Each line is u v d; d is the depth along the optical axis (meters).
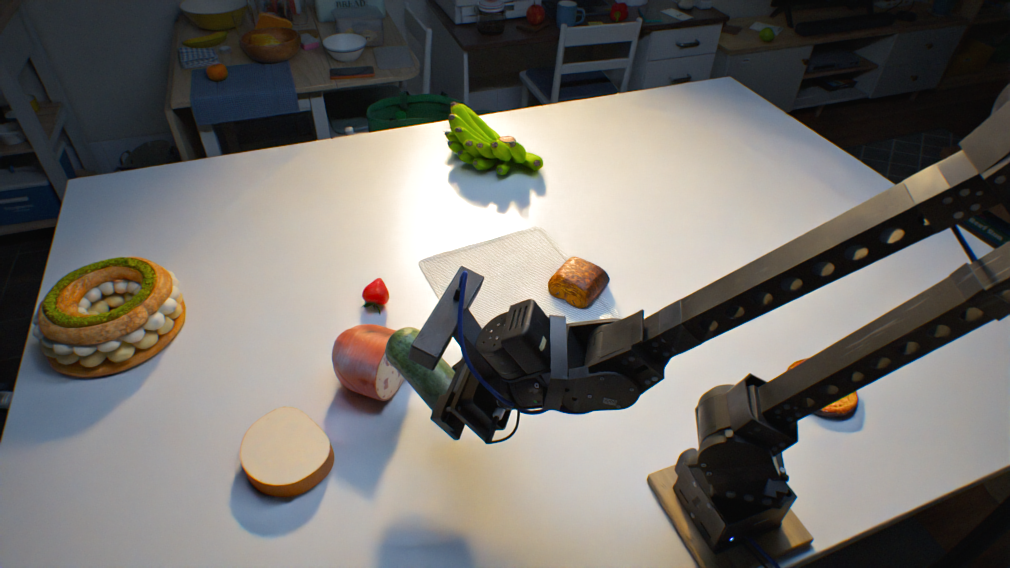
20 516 0.736
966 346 0.992
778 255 0.521
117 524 0.732
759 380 0.657
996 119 0.420
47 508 0.745
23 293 2.302
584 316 1.015
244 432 0.833
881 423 0.874
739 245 1.174
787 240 1.190
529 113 1.558
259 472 0.758
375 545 0.722
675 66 2.749
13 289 2.316
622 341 0.591
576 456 0.819
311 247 1.133
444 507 0.760
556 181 1.324
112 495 0.760
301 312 1.006
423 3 2.771
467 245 1.147
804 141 1.489
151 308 0.904
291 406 0.867
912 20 3.387
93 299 0.943
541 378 0.635
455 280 0.677
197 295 1.029
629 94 1.658
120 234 1.145
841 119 3.569
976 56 3.845
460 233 1.177
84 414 0.847
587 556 0.720
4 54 2.054
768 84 3.216
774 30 3.207
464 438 0.835
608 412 0.874
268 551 0.714
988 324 1.031
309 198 1.250
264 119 2.849
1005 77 4.060
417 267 1.099
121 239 1.134
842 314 1.039
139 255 1.102
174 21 2.477
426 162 1.367
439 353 0.613
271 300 1.025
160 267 0.963
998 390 0.925
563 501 0.771
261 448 0.783
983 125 0.429
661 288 1.075
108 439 0.819
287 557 0.709
